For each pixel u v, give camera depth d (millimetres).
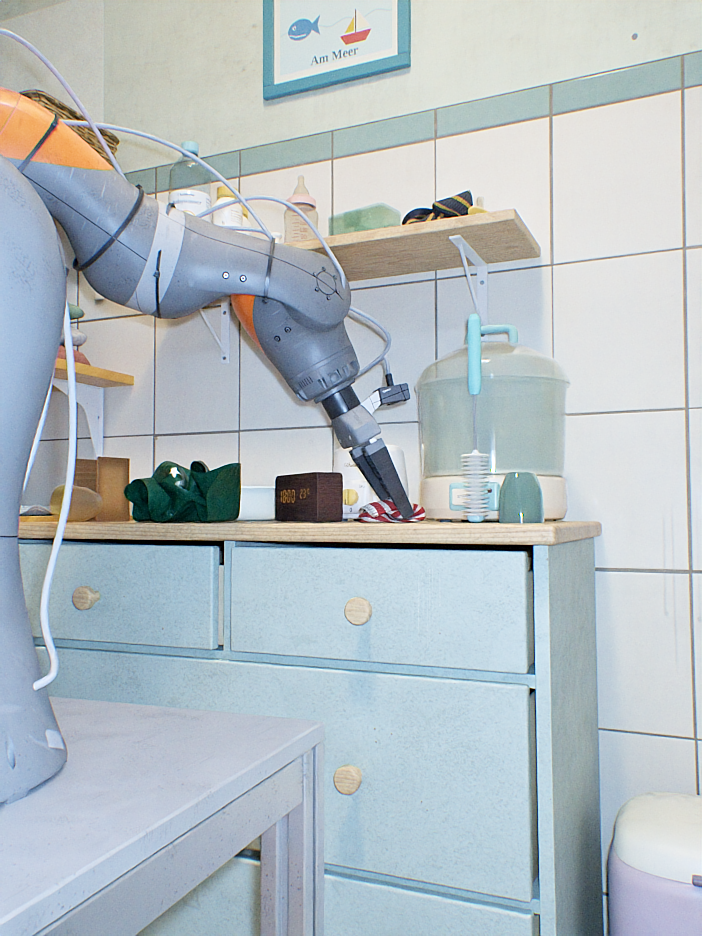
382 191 1524
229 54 1673
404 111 1513
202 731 666
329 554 1071
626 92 1356
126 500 1431
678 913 993
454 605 1000
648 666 1303
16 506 575
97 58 1810
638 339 1330
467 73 1467
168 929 1144
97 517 1382
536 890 991
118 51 1788
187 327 1686
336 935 1044
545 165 1404
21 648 556
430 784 1003
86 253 973
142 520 1258
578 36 1392
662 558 1302
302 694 1078
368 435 1086
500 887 964
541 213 1403
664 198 1325
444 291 1466
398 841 1016
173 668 1161
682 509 1293
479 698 983
